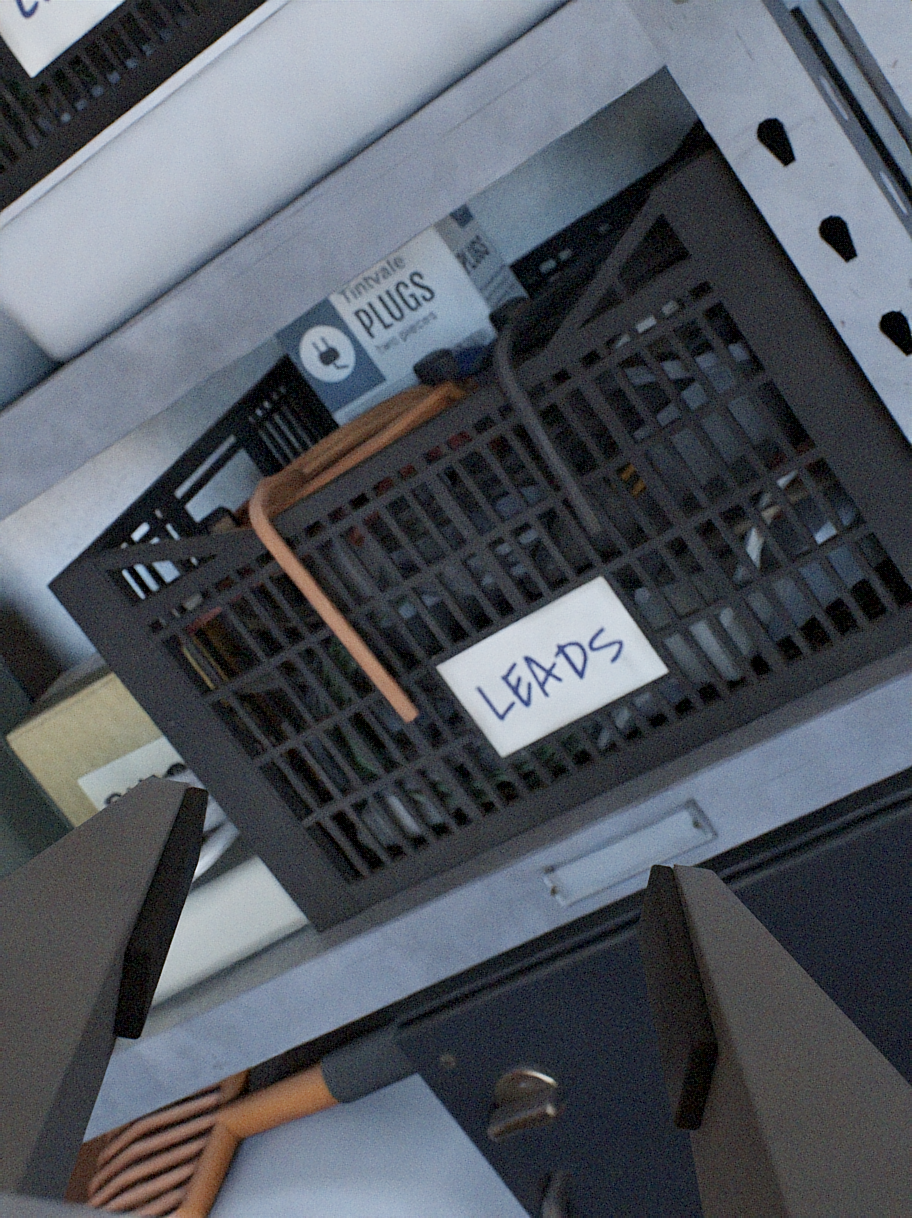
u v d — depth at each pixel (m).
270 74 0.661
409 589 0.746
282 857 0.817
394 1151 0.917
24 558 1.243
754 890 0.747
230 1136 0.976
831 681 0.714
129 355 0.706
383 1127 0.935
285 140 0.672
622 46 0.612
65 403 0.722
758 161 0.614
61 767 0.991
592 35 0.613
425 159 0.645
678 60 0.607
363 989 0.807
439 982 0.844
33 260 0.716
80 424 0.725
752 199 0.648
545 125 0.629
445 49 0.645
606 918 0.793
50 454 0.734
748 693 0.726
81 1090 0.123
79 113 0.706
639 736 0.753
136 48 0.691
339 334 0.965
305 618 0.813
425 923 0.784
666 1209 0.828
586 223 0.982
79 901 0.138
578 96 0.622
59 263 0.715
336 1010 0.816
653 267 0.774
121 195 0.695
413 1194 0.893
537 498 0.787
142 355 0.705
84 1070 0.123
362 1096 0.946
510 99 0.629
